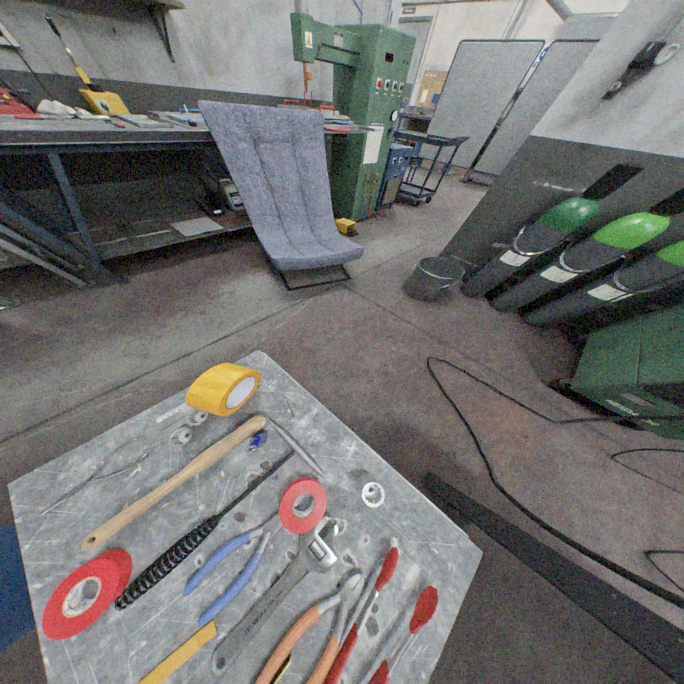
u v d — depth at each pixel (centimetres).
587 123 82.8
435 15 395.6
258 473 31.1
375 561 26.1
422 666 21.5
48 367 93.9
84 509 27.0
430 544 27.6
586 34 234.1
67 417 81.5
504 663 53.2
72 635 20.1
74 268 138.6
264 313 127.2
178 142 100.4
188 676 20.1
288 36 131.9
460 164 385.9
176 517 27.3
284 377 41.6
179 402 36.8
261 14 118.9
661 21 62.5
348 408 93.0
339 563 25.8
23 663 47.9
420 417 93.0
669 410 75.5
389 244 201.6
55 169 84.4
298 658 21.3
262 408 37.3
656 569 67.0
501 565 64.7
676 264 81.3
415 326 130.7
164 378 95.1
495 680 51.5
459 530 31.3
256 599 23.5
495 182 113.9
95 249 123.8
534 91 277.6
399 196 305.5
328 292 145.6
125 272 141.6
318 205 132.1
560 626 57.8
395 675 21.1
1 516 62.7
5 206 83.6
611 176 78.7
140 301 125.2
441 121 360.2
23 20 83.5
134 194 143.5
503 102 302.3
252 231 195.8
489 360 117.7
